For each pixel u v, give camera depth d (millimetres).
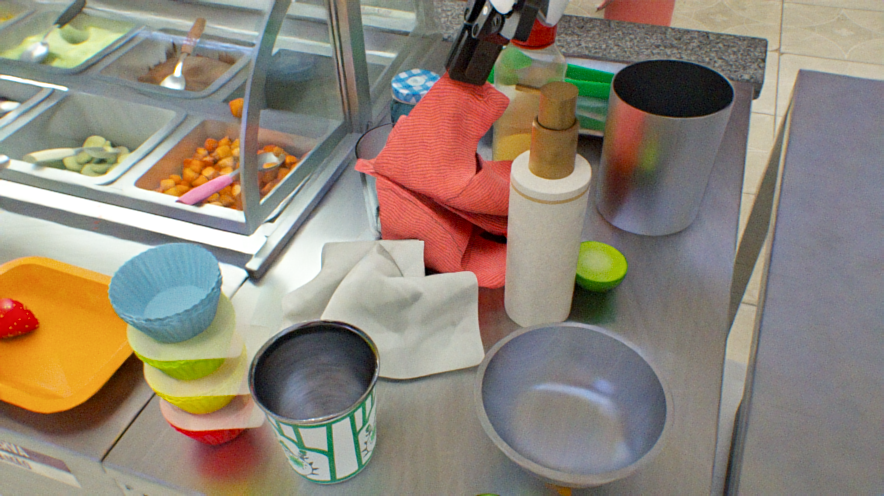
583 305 610
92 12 1054
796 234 769
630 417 515
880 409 609
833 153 873
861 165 854
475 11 555
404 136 573
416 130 574
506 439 507
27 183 723
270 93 1032
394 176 574
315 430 433
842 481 562
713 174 738
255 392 438
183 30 1006
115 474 517
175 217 678
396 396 547
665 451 508
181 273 465
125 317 420
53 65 1001
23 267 637
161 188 781
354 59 728
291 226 679
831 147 882
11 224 708
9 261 669
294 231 684
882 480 563
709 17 2975
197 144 836
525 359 536
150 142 806
